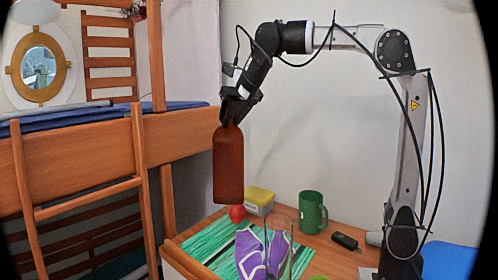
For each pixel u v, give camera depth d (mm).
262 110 930
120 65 1334
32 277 1046
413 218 382
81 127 551
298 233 723
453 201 540
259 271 514
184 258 589
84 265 1253
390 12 595
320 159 791
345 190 745
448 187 547
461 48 490
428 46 545
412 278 410
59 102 1125
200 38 979
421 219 362
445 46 517
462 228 525
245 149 1017
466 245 517
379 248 618
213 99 971
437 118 551
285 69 839
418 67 568
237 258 600
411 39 570
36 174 471
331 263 586
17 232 990
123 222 1408
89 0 1178
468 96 493
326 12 715
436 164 563
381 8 609
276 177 924
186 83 1082
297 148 846
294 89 825
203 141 884
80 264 1237
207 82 983
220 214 858
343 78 708
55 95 1106
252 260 563
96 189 555
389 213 452
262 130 942
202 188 1099
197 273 556
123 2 1310
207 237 725
